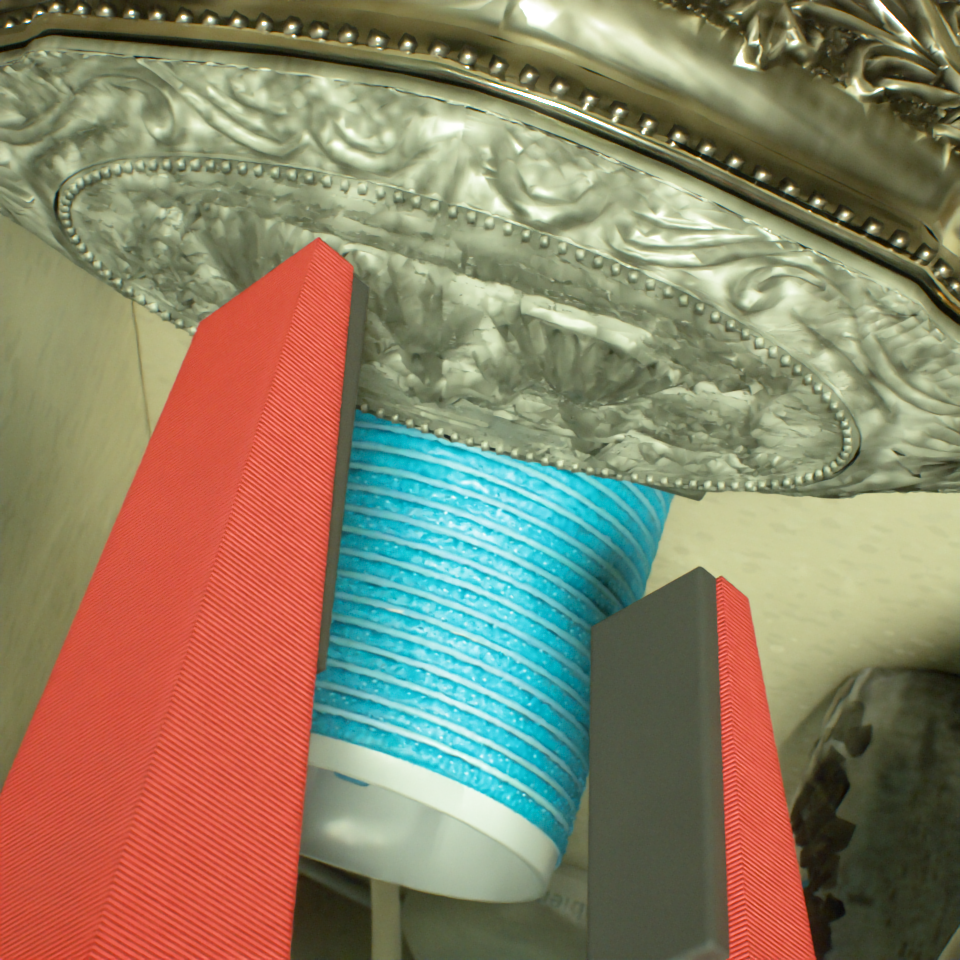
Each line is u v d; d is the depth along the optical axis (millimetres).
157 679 120
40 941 109
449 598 255
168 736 116
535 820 258
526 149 159
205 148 168
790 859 158
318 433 139
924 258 164
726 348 169
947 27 168
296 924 613
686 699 162
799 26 164
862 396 171
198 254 180
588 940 155
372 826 293
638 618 171
